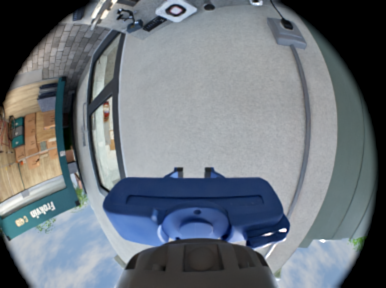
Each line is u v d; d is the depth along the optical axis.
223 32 0.209
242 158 0.346
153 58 0.388
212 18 0.186
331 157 0.165
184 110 0.402
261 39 0.160
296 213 0.273
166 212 0.097
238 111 0.308
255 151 0.317
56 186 1.254
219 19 0.178
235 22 0.161
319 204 0.213
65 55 0.441
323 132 0.168
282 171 0.283
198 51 0.289
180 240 0.063
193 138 0.418
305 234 0.253
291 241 0.293
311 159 0.216
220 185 0.130
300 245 0.286
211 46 0.259
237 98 0.296
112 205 0.091
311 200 0.233
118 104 0.617
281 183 0.292
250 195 0.112
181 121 0.423
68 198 1.437
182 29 0.265
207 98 0.345
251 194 0.113
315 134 0.189
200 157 0.426
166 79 0.396
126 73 0.505
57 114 1.041
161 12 0.166
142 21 0.212
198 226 0.094
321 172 0.199
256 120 0.288
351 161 0.105
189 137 0.426
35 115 1.156
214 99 0.334
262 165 0.316
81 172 2.136
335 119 0.122
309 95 0.161
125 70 0.503
